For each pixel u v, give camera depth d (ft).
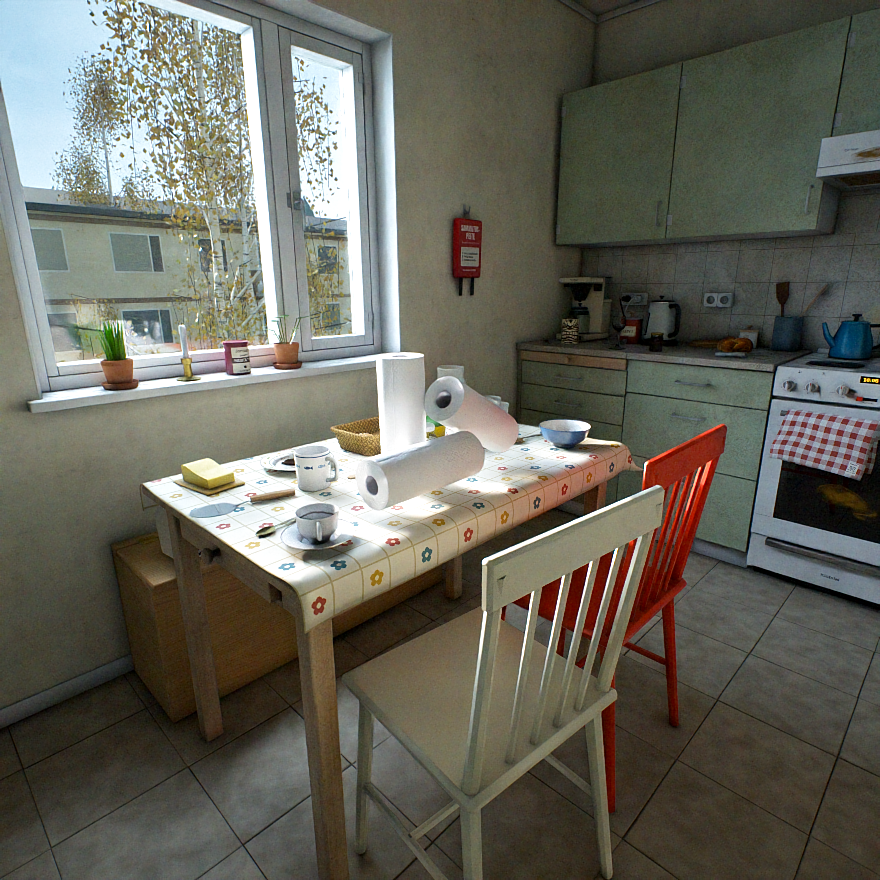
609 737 4.162
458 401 4.006
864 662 5.959
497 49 8.035
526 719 3.242
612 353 8.422
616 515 2.739
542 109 8.997
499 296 9.105
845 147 6.384
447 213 7.938
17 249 4.891
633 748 4.876
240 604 5.457
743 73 7.341
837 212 7.799
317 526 3.144
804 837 4.081
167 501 4.027
